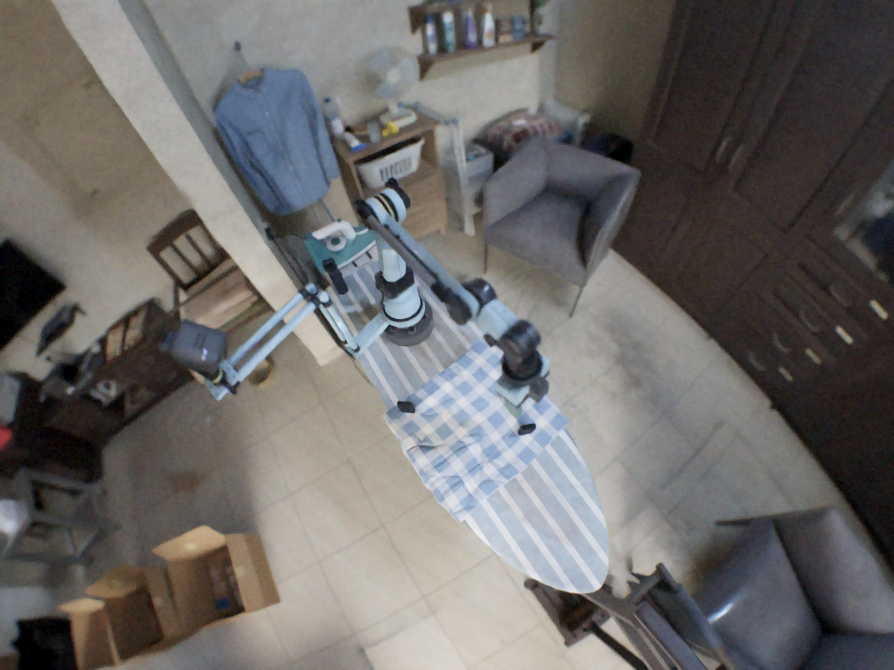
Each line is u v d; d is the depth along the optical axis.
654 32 1.336
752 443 1.387
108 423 1.876
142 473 1.832
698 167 1.245
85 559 1.486
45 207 1.100
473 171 2.163
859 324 0.825
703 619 0.526
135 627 1.206
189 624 1.140
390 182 0.583
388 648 1.237
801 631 0.606
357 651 1.240
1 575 1.467
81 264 1.426
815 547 0.661
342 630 1.297
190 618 1.169
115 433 1.960
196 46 1.062
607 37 1.611
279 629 1.315
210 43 1.087
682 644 0.399
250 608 1.148
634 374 1.714
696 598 0.872
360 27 1.379
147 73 0.597
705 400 1.561
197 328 0.419
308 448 1.786
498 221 1.827
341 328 0.753
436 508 1.543
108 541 1.605
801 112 0.693
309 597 1.389
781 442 1.344
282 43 1.265
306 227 2.225
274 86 1.165
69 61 0.765
